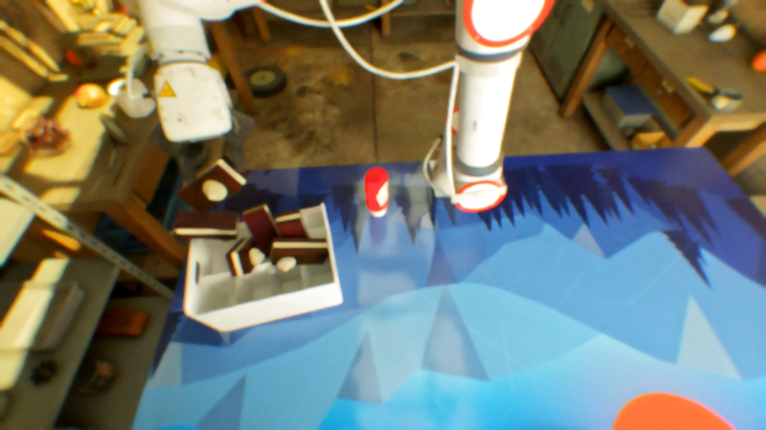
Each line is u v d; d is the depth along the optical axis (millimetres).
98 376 1281
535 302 814
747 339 757
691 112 1422
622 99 2048
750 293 817
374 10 2966
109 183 1091
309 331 784
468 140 676
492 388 710
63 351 1046
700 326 775
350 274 864
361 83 2676
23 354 1043
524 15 455
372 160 2199
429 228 939
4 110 1243
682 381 711
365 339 771
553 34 2461
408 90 2615
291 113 2482
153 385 724
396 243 913
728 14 1671
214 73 518
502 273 858
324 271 857
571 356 743
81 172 1120
